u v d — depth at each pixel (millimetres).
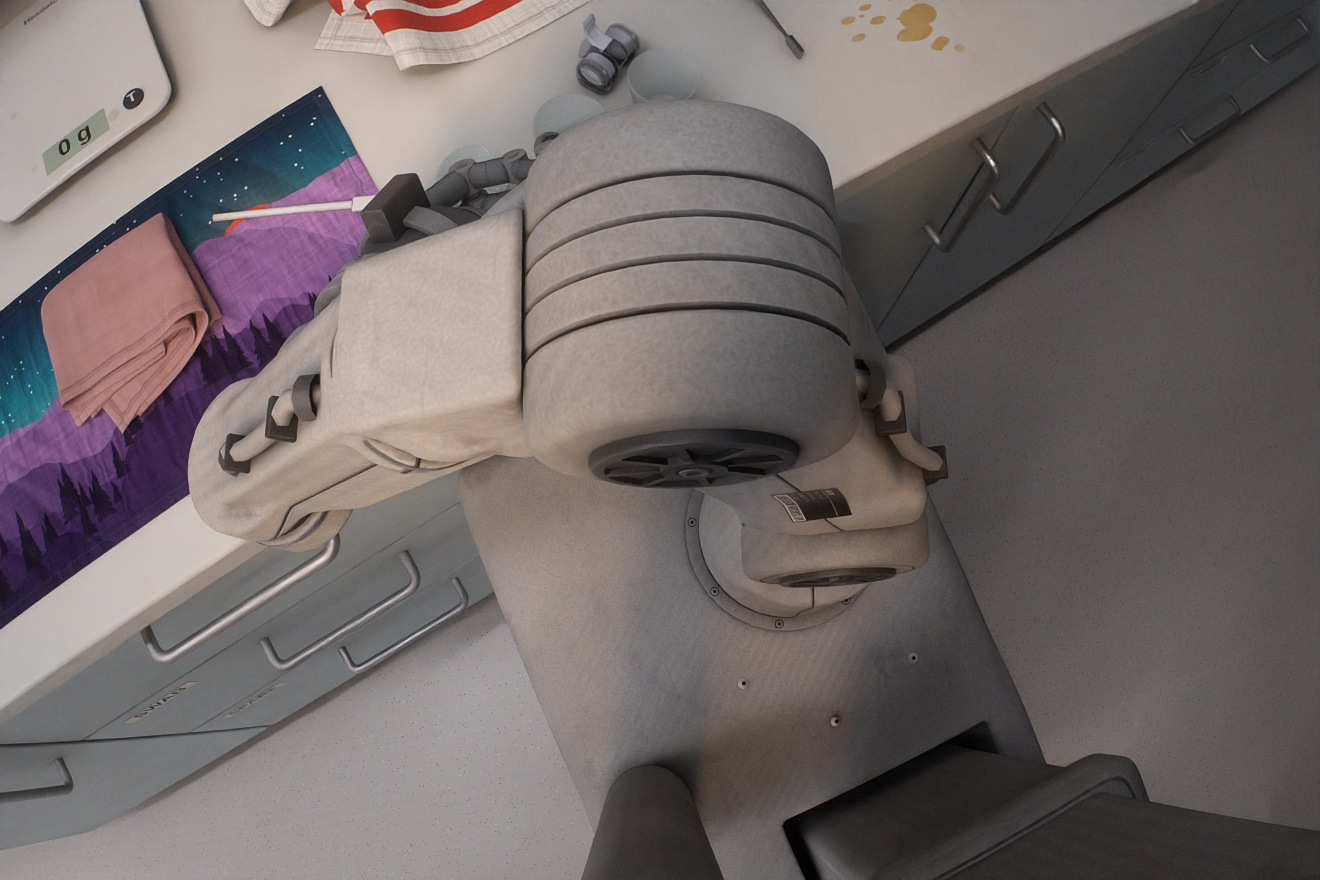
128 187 573
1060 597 1398
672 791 430
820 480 288
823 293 189
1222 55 945
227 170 573
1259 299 1525
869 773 536
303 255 557
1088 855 287
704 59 592
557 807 1327
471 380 204
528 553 569
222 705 948
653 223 180
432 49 576
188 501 522
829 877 496
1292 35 1097
